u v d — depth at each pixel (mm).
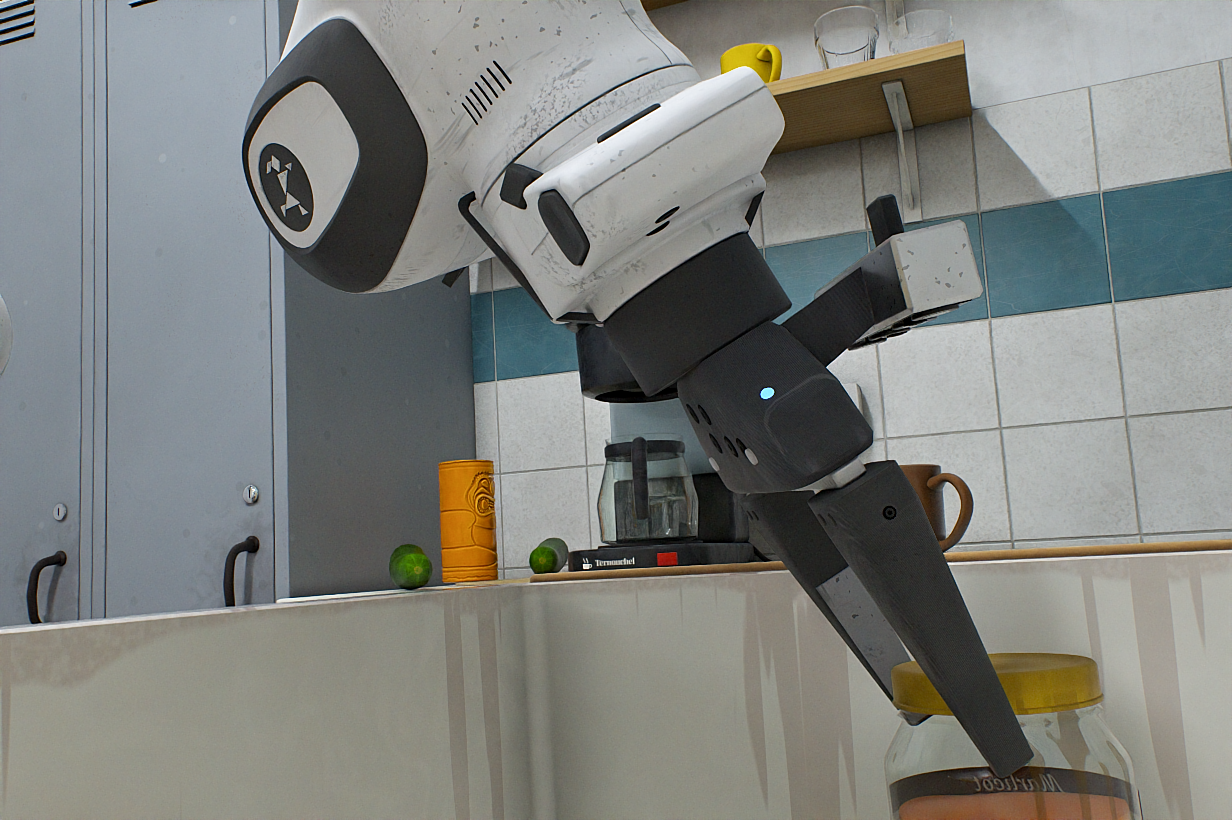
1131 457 1354
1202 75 1369
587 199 280
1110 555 429
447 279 462
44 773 259
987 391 1423
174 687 300
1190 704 411
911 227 1481
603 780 492
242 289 1303
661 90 331
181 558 1296
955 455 1430
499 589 488
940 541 989
